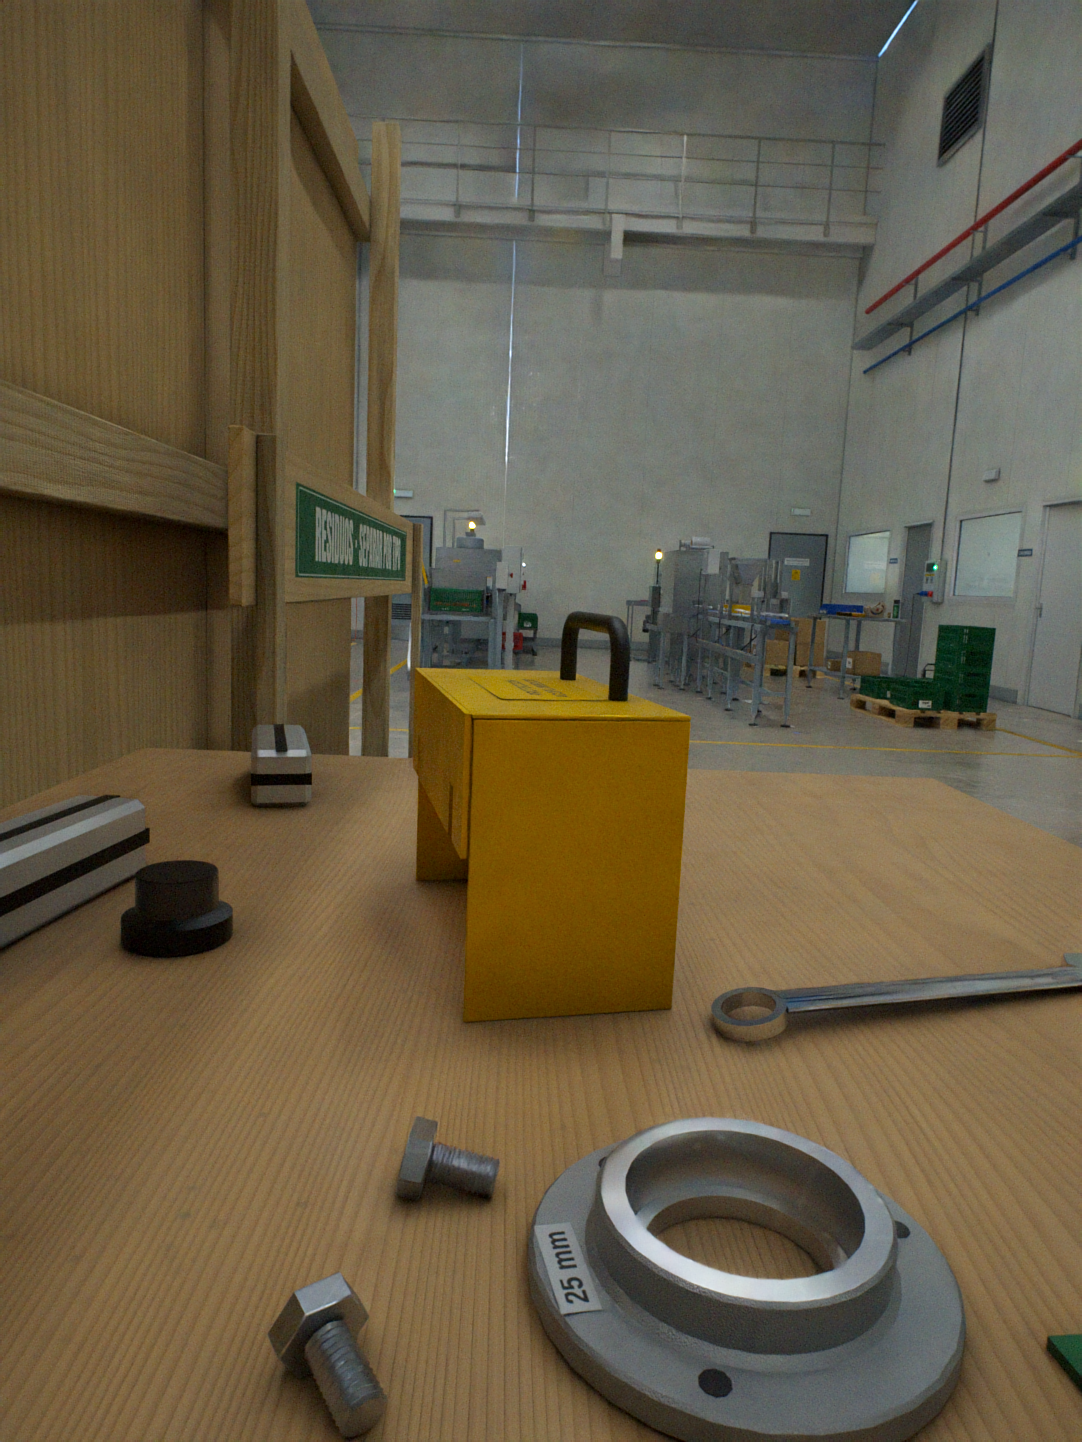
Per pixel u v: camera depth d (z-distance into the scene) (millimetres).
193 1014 346
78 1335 200
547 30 14818
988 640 7962
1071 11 9671
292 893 482
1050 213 9368
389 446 2638
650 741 349
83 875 446
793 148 15330
